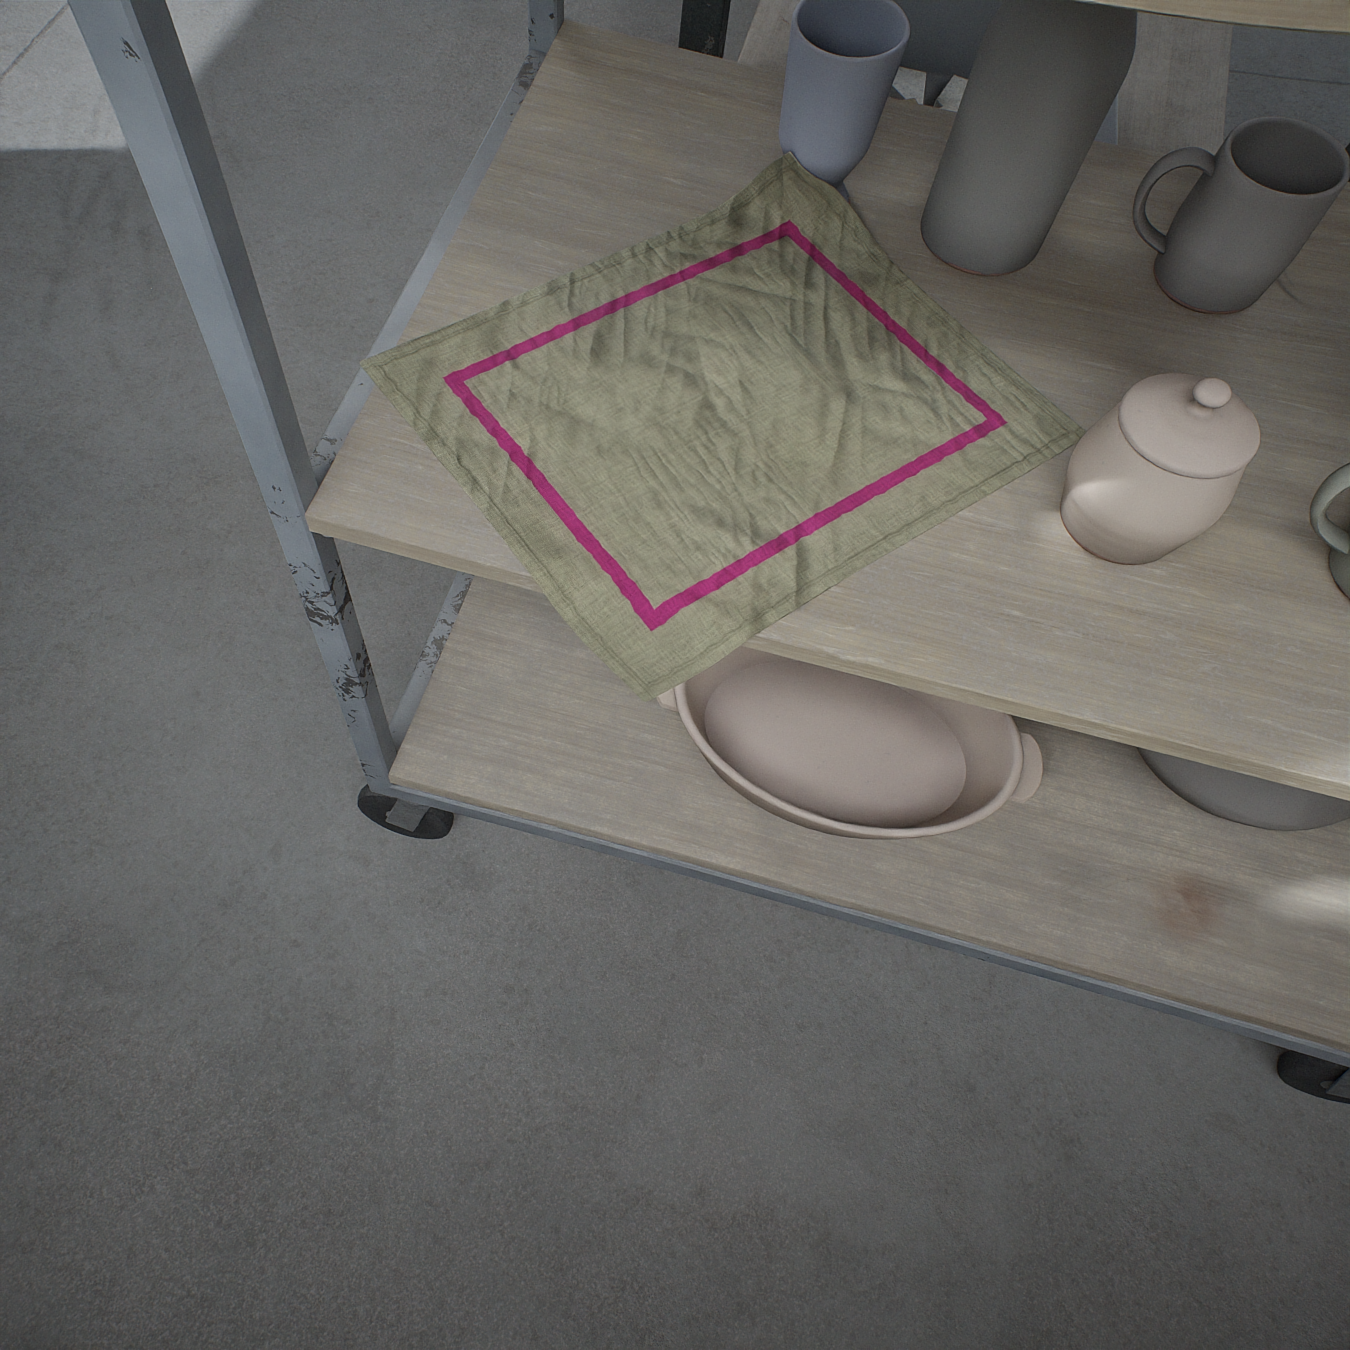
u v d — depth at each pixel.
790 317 0.773
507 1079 1.028
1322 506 0.651
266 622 1.255
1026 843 0.994
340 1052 1.029
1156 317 0.804
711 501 0.684
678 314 0.765
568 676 1.041
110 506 1.316
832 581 0.661
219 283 0.510
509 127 0.877
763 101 0.896
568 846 1.148
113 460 1.351
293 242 1.570
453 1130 1.003
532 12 0.906
